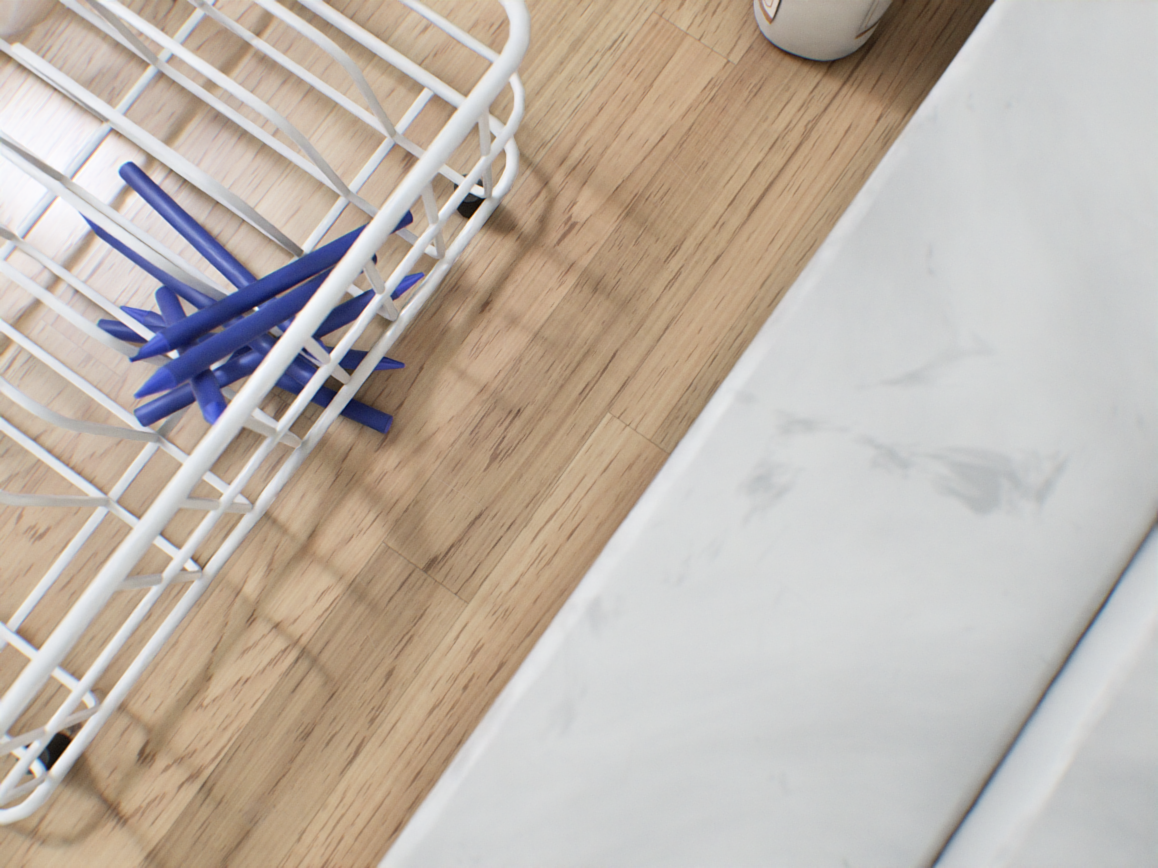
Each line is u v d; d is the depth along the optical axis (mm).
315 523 428
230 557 406
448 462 431
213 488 431
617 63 455
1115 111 275
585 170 448
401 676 420
